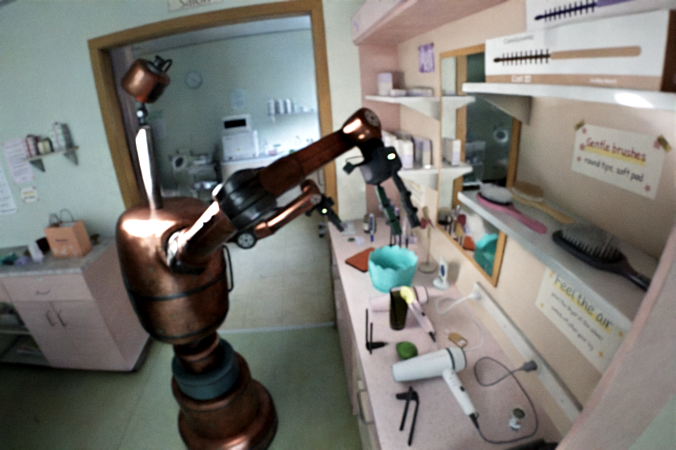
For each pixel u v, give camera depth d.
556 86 0.368
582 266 0.394
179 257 0.800
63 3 1.331
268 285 2.848
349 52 1.547
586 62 0.325
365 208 1.898
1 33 1.346
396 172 0.719
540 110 0.622
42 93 1.517
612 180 0.452
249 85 4.221
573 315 0.570
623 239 0.438
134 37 1.441
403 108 1.602
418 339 0.969
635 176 0.402
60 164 1.695
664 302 0.236
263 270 3.097
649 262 0.369
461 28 0.888
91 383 1.819
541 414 0.638
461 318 1.027
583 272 0.380
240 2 1.421
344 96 1.639
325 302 2.547
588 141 0.497
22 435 1.388
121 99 1.713
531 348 0.702
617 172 0.439
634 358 0.270
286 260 3.241
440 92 1.115
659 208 0.363
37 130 1.600
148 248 0.901
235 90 4.236
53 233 1.582
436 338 0.960
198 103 4.279
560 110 0.559
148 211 1.011
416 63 1.321
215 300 1.073
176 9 1.407
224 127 4.099
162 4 1.394
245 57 4.064
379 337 1.002
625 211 0.430
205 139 4.490
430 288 1.212
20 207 1.788
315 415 1.593
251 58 4.074
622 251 0.409
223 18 1.439
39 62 1.444
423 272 1.313
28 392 1.697
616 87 0.289
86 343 1.737
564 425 0.568
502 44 0.493
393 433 0.680
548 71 0.399
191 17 1.425
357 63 1.571
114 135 1.645
